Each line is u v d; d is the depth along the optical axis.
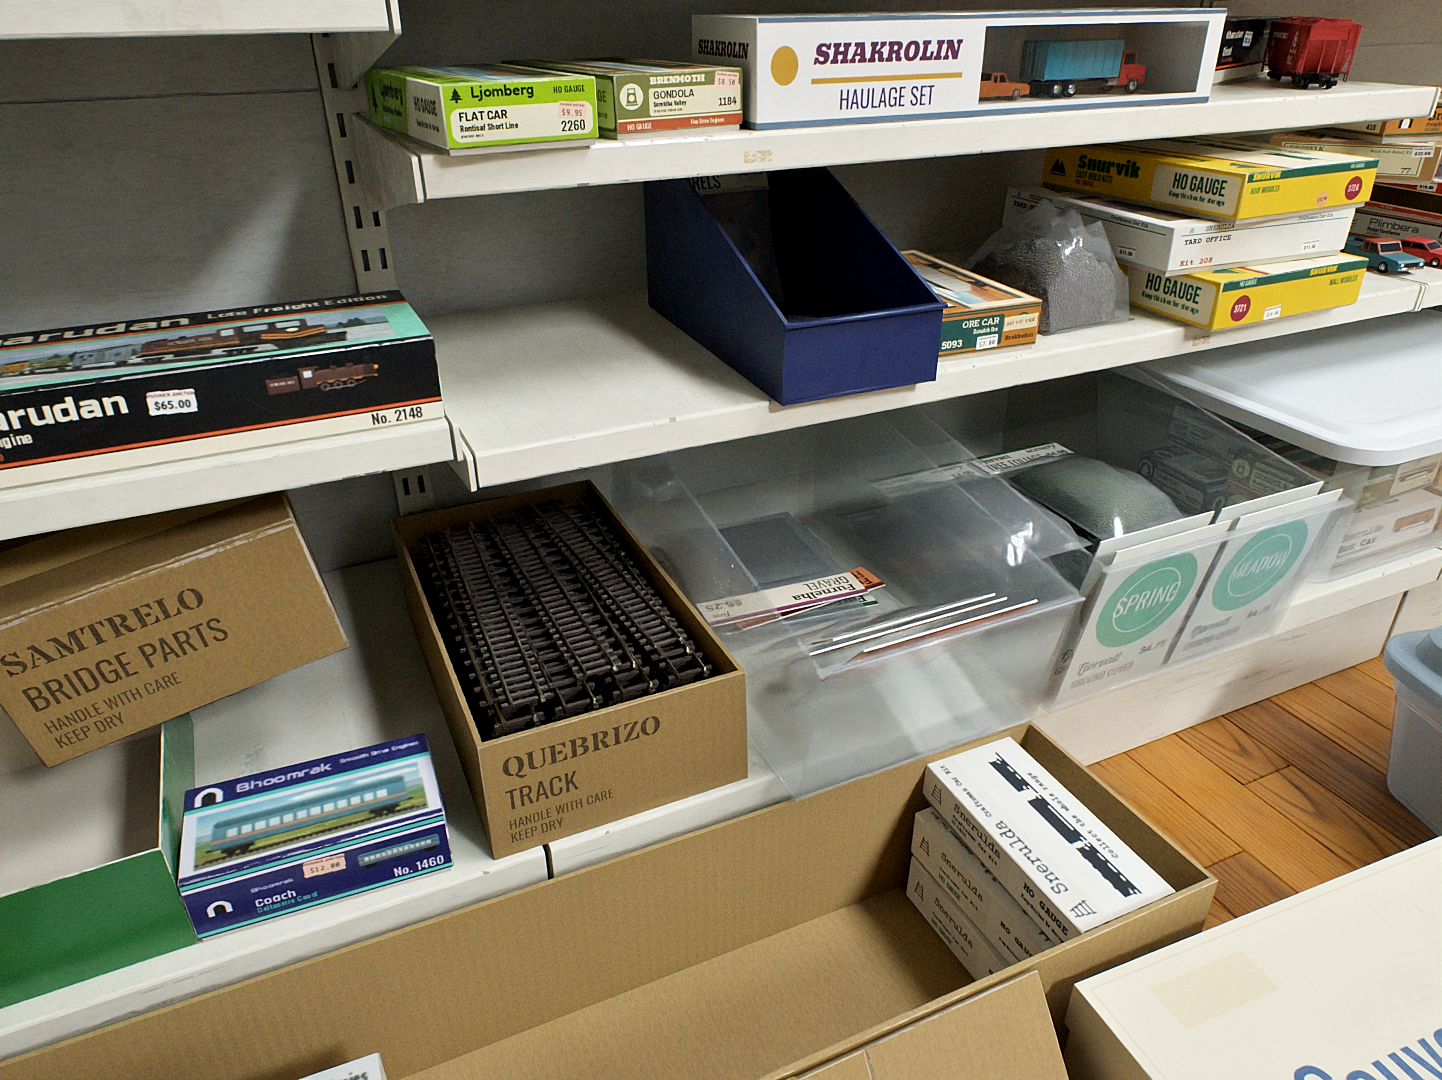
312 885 0.533
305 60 0.693
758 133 0.581
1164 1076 0.477
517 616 0.653
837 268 0.733
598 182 0.553
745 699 0.601
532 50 0.751
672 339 0.732
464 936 0.554
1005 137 0.651
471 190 0.527
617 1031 0.611
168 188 0.693
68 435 0.470
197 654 0.553
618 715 0.564
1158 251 0.728
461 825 0.598
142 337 0.525
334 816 0.542
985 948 0.614
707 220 0.663
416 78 0.526
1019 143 0.658
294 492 0.824
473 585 0.689
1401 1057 0.484
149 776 0.637
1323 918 0.557
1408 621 0.943
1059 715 0.770
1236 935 0.548
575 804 0.580
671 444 0.603
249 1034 0.522
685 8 0.784
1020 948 0.585
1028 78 0.703
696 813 0.618
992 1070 0.491
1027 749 0.693
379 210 0.674
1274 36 0.857
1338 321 0.818
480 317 0.788
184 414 0.487
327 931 0.537
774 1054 0.596
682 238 0.713
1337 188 0.745
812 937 0.670
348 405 0.518
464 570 0.711
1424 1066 0.480
